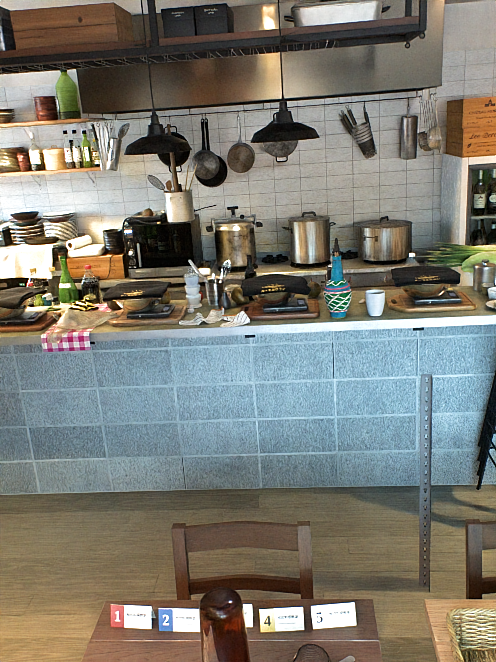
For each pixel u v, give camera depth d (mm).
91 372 3285
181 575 1784
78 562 2944
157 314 2938
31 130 5043
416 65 4010
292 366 3196
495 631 1391
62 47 2980
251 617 1516
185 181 5078
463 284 3475
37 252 4723
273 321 2840
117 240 4792
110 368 3270
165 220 4786
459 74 4705
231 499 3343
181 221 4629
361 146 4810
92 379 3296
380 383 3189
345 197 5027
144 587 2752
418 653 2326
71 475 3480
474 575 1715
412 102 4784
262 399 3262
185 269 4704
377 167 4942
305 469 3367
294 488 3401
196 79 4126
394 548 2882
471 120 4215
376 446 3297
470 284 3329
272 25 3999
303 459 3350
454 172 4495
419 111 4799
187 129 4957
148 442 3385
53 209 5224
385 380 3183
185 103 4176
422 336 3100
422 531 2571
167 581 2778
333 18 2904
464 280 3450
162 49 2949
